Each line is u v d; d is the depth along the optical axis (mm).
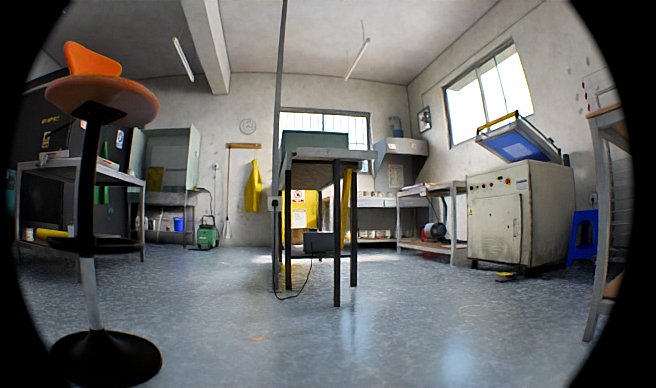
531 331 755
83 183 588
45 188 2108
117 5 2377
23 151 2057
